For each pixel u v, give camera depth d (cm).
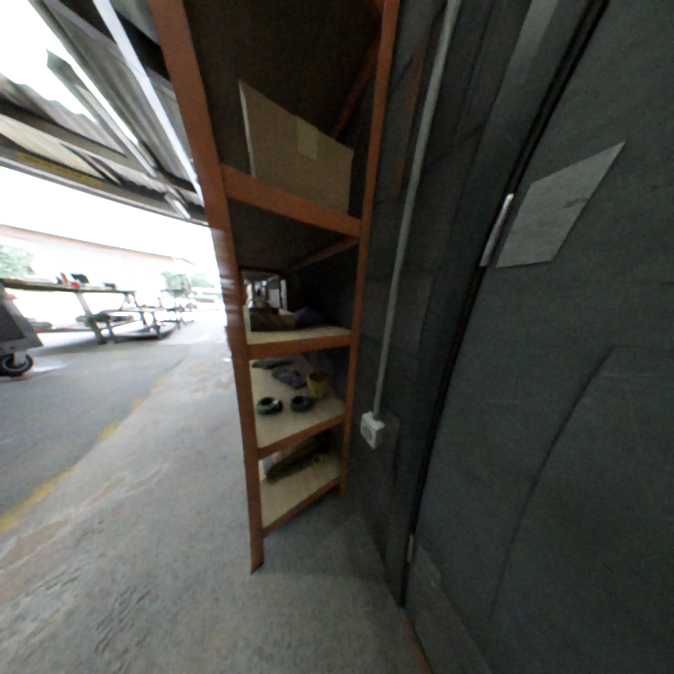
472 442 31.3
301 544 63.3
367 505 65.2
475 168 26.8
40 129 310.8
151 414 121.5
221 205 29.6
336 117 53.3
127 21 188.8
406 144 37.2
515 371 25.5
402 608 54.7
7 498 83.3
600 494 22.0
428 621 46.7
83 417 121.4
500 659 34.6
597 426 21.2
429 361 34.8
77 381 162.5
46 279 249.5
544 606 28.0
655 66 19.1
